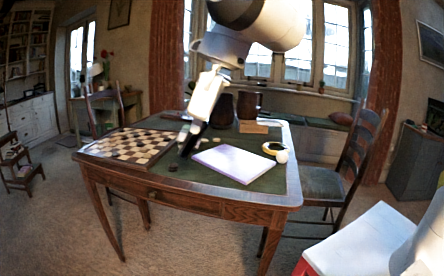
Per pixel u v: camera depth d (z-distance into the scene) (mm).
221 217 549
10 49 1335
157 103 1974
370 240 333
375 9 1111
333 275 270
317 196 920
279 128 1055
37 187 1306
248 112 1072
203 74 300
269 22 228
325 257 319
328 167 2157
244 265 978
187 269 929
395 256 241
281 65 2503
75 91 1793
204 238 1181
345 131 2069
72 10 1934
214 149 732
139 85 2082
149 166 586
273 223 510
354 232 372
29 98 1953
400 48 1151
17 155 1101
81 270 722
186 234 1202
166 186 515
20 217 852
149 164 586
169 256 1005
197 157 663
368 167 1667
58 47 2319
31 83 2166
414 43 1148
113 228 1137
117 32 1919
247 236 1211
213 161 641
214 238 1186
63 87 2709
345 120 2045
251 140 864
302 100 2530
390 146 1607
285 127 1081
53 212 1088
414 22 1045
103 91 1258
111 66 2089
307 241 1131
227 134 925
